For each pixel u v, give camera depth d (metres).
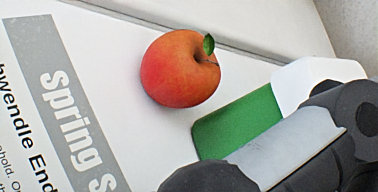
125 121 0.333
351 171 0.142
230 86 0.460
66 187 0.265
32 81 0.288
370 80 0.153
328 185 0.136
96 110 0.318
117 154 0.311
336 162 0.138
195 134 0.372
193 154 0.368
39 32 0.313
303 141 0.138
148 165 0.326
